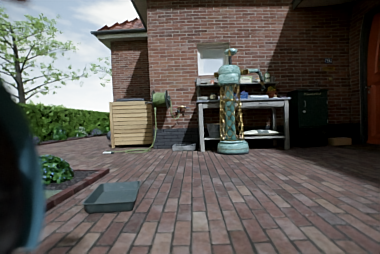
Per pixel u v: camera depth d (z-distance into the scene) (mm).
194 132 3654
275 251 718
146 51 5665
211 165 2181
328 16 3548
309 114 3272
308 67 3595
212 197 1279
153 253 731
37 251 771
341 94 3611
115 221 993
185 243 793
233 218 991
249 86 3613
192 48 3587
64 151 3720
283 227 882
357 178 1527
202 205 1160
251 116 3637
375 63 3193
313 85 3606
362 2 3403
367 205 1063
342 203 1092
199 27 3569
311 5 3491
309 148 3172
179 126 3651
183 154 2965
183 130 3654
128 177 1807
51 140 6173
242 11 3551
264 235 828
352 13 3532
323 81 3602
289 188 1389
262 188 1412
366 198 1154
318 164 2063
